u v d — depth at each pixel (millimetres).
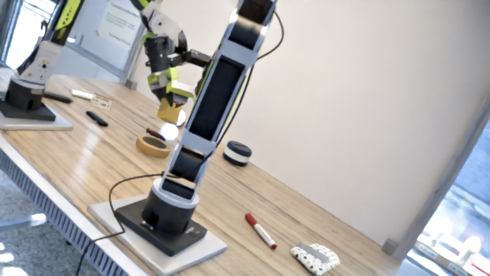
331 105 1355
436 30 1158
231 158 1419
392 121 1250
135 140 1239
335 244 1141
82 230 724
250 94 1516
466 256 1407
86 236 725
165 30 1130
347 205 1344
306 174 1417
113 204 816
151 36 1147
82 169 926
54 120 1072
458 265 1398
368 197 1305
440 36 1153
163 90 1162
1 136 907
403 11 1207
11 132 940
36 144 940
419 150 1211
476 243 1379
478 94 1107
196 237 803
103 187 892
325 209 1386
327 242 1131
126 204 838
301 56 1400
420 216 1183
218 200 1088
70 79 1551
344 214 1351
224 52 701
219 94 771
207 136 796
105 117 1317
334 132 1355
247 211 1100
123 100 1585
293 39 1412
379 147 1277
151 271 694
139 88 1806
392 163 1258
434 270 1363
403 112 1230
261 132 1501
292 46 1416
